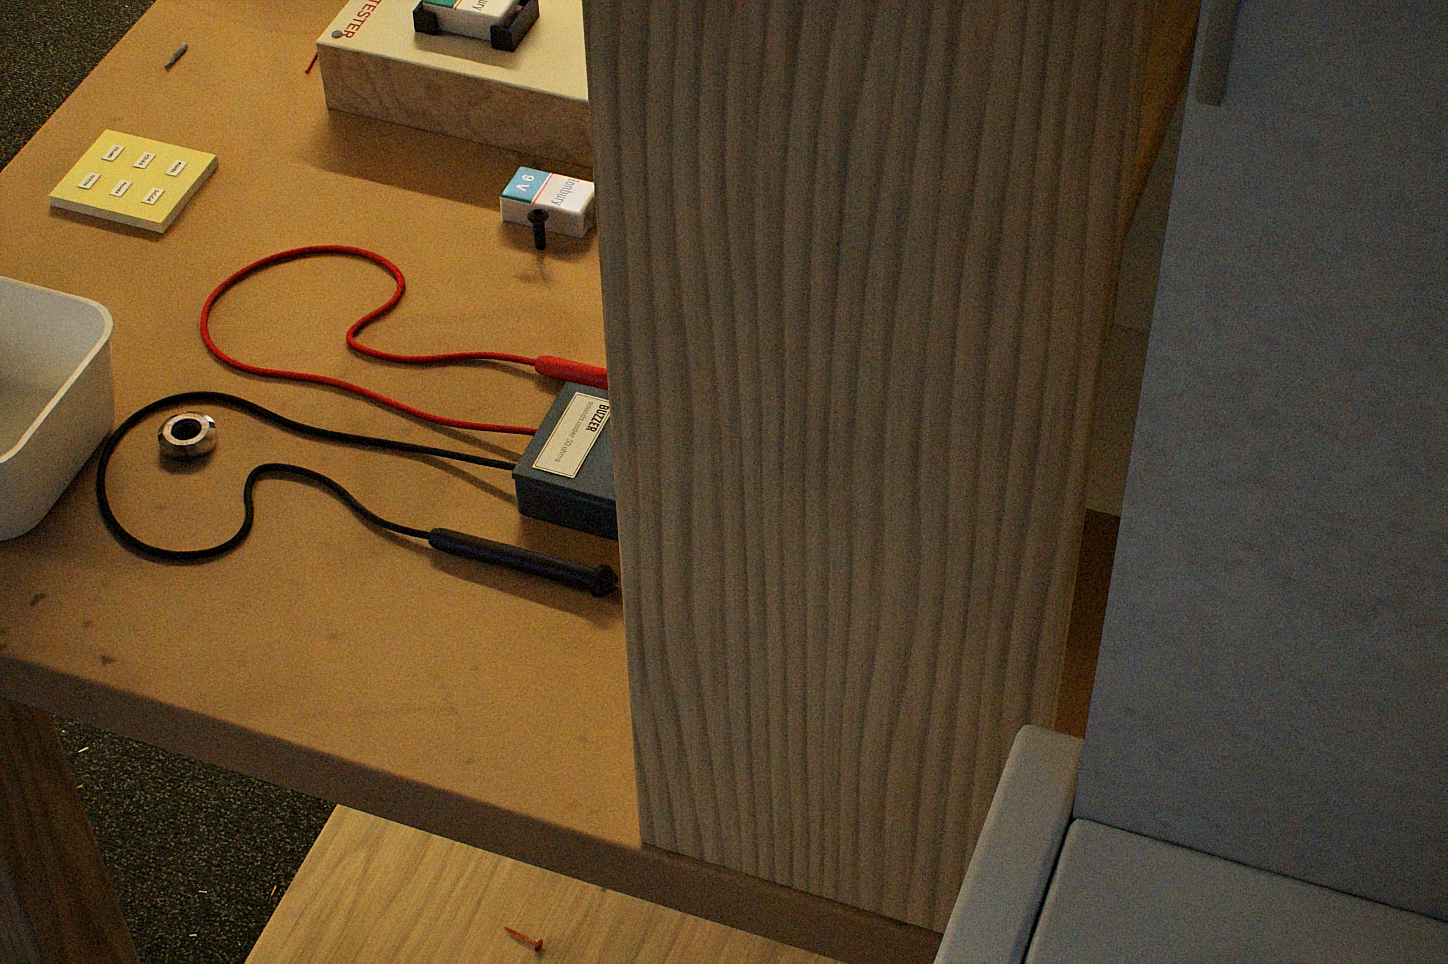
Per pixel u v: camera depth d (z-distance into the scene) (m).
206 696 0.992
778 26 0.628
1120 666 0.676
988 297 0.670
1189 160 0.543
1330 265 0.550
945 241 0.661
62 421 1.043
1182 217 0.556
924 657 0.793
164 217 1.195
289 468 1.078
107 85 1.284
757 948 1.683
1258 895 0.710
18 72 2.779
